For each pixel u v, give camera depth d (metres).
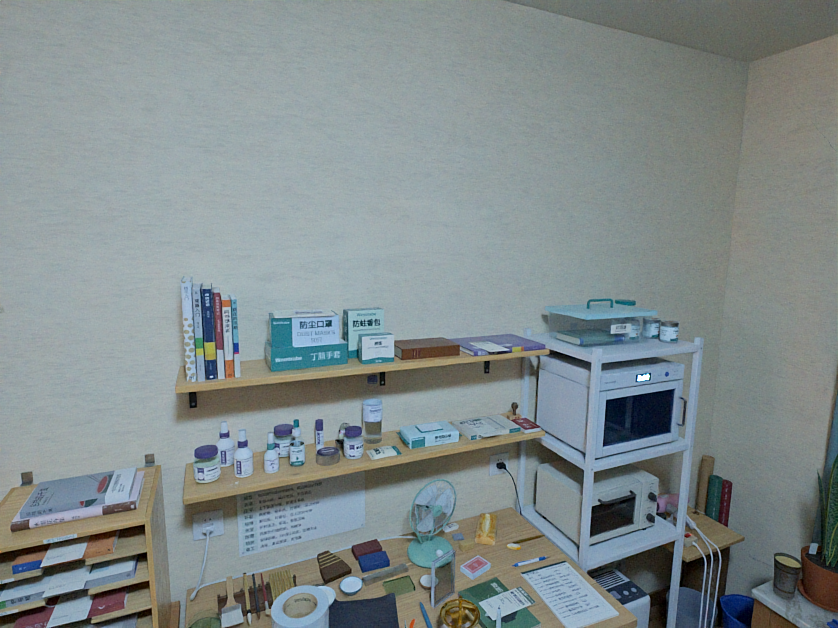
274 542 1.585
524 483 1.996
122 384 1.345
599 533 1.729
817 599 1.726
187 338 1.223
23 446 1.271
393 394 1.692
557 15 1.748
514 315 1.857
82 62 1.209
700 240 2.225
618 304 1.880
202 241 1.377
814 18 1.760
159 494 1.320
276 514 1.574
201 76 1.318
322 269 1.528
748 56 2.122
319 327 1.392
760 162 2.172
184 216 1.349
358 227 1.557
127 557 1.179
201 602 1.437
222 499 1.501
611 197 1.972
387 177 1.573
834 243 1.931
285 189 1.449
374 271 1.600
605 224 1.979
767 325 2.180
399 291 1.647
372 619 1.379
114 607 1.132
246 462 1.352
